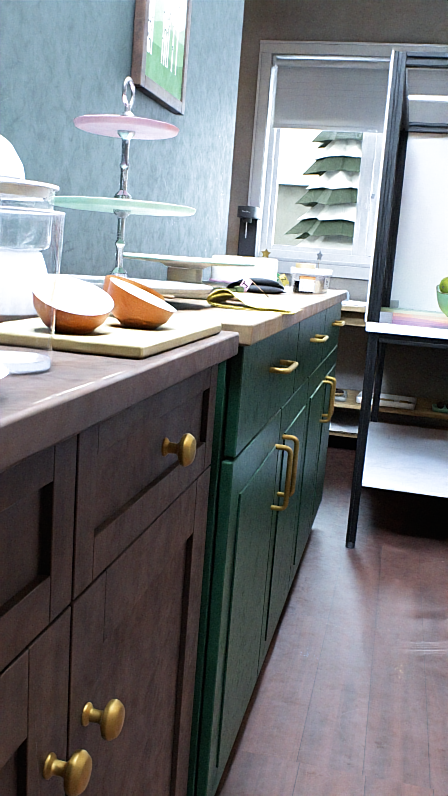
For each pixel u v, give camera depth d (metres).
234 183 4.337
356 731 1.554
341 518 2.890
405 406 3.848
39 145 1.322
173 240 2.157
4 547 0.483
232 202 4.357
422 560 2.523
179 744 1.018
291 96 4.236
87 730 0.651
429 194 3.435
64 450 0.540
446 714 1.636
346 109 4.180
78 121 1.136
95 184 1.579
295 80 4.221
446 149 3.386
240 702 1.345
